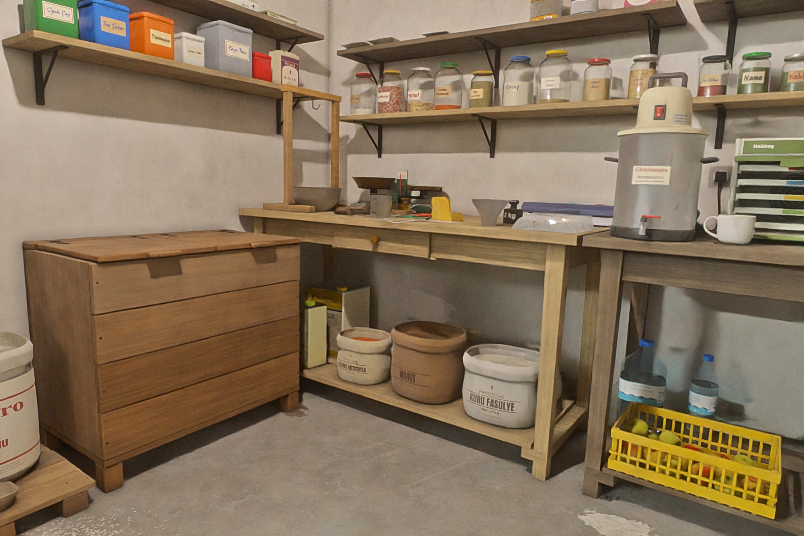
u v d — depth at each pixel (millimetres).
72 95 1916
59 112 1888
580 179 2242
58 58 1865
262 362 2157
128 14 1867
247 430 2147
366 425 2225
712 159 1484
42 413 1902
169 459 1907
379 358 2335
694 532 1590
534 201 2367
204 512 1612
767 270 1418
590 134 2198
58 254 1715
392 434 2153
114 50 1787
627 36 2077
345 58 2879
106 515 1582
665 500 1751
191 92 2295
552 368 1780
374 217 2169
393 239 2087
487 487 1795
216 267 1921
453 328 2320
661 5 1790
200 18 2288
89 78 1955
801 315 1861
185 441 2041
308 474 1840
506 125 2401
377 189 2855
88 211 2007
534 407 1955
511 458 1992
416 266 2767
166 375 1807
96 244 1826
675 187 1499
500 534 1554
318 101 2918
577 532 1574
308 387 2614
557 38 2192
